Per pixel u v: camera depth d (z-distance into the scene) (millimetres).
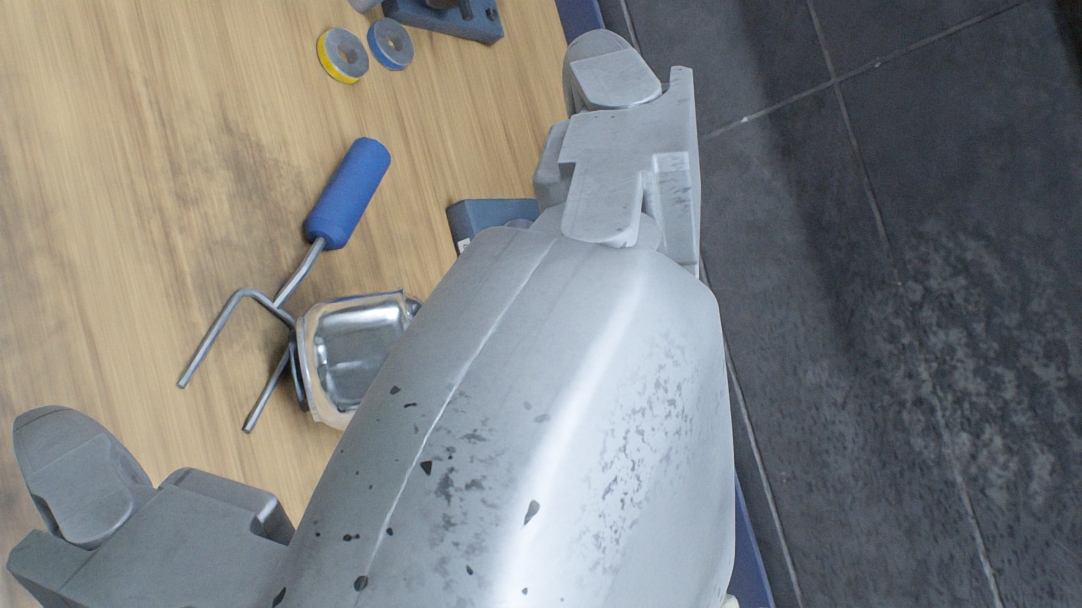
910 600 822
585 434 91
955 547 792
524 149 848
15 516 417
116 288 487
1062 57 699
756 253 881
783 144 851
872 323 816
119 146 512
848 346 833
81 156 492
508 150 826
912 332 795
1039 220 722
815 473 868
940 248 772
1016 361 744
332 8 687
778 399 884
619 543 94
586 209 122
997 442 760
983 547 777
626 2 944
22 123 470
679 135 135
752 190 877
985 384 761
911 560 818
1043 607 751
